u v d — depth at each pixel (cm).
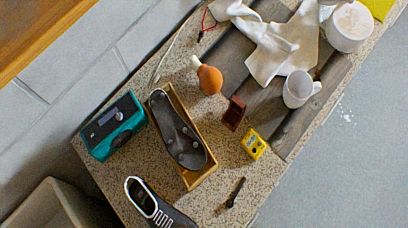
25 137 79.0
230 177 85.3
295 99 82.6
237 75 96.6
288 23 101.3
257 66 96.9
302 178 171.8
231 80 96.0
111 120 82.3
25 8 44.3
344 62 96.2
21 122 74.7
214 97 94.4
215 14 105.2
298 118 90.3
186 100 94.6
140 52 98.9
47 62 70.2
